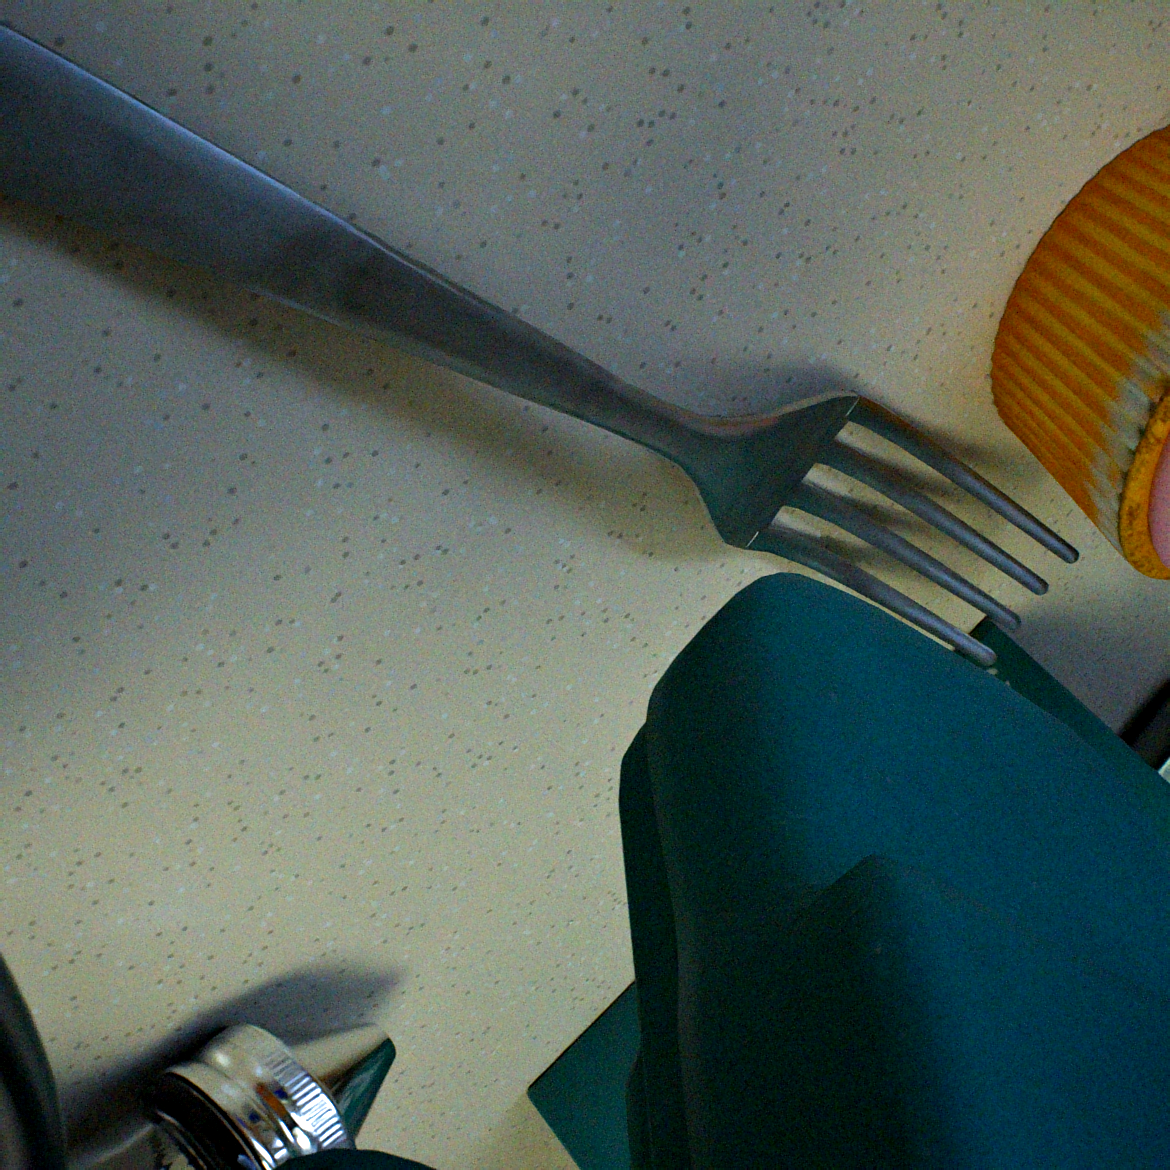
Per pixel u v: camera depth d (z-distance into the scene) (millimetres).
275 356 171
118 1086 234
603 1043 301
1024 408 242
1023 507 278
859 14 187
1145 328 220
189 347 164
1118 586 318
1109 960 72
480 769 236
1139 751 358
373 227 168
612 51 171
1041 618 307
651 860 74
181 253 150
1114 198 228
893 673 80
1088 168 230
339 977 248
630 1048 298
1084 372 227
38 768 188
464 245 176
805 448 222
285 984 242
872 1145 51
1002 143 216
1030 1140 50
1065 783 83
